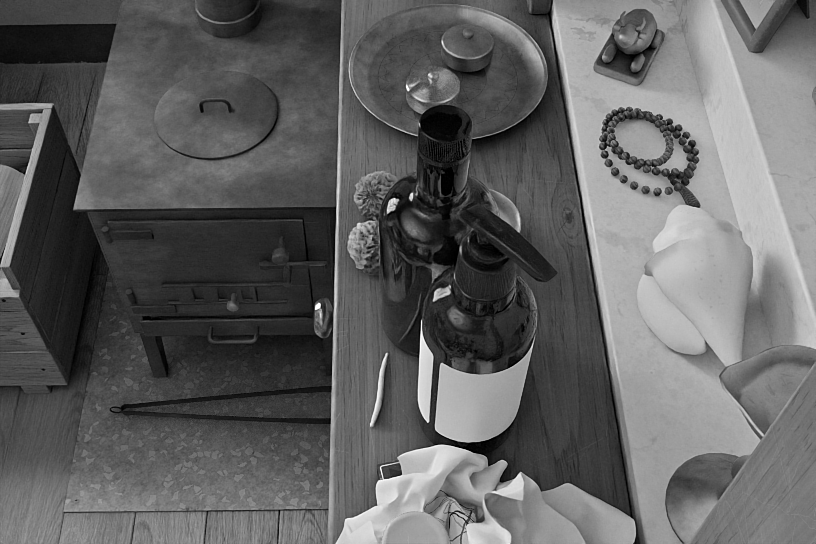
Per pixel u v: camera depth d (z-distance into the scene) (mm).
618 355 682
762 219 702
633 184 766
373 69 868
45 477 1704
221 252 1507
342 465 648
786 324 661
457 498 615
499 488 612
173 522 1661
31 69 2312
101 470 1711
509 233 495
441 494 620
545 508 601
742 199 741
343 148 815
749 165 726
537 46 873
